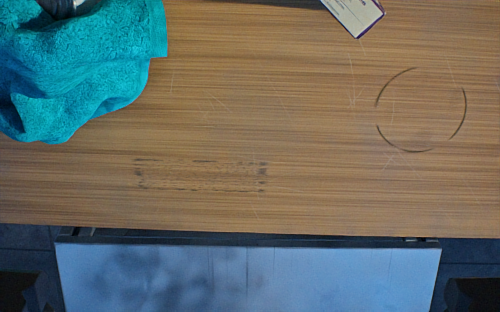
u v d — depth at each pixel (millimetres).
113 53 311
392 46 480
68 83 376
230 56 485
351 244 699
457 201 543
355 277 711
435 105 502
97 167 531
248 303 729
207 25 474
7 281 99
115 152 524
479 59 483
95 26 301
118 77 457
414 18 469
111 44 308
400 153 522
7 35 293
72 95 451
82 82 451
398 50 481
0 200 547
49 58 301
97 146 522
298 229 557
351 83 494
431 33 475
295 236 716
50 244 1601
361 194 540
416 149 520
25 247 1608
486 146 518
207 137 517
